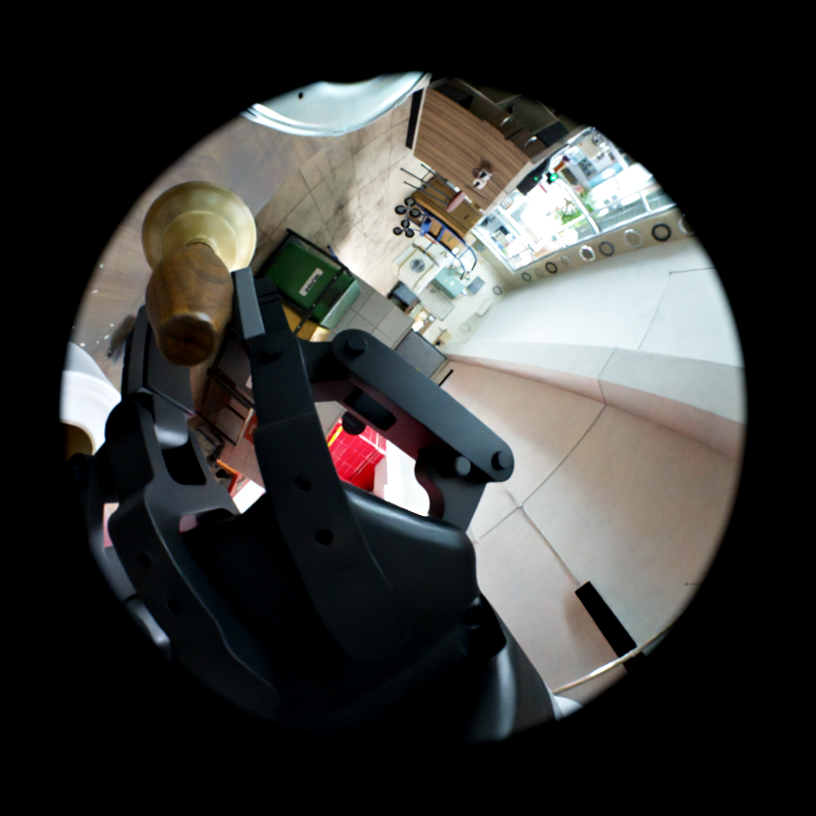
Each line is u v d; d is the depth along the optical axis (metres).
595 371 1.530
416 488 3.881
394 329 1.526
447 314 6.462
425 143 0.685
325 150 0.499
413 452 0.060
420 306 6.326
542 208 4.471
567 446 1.825
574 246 2.904
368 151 0.667
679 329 0.946
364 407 0.061
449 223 1.733
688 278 0.811
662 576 0.462
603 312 2.128
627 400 1.244
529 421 2.547
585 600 0.766
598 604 0.675
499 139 0.453
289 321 1.079
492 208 0.998
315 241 1.184
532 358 2.591
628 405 1.269
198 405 1.172
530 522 1.681
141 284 0.064
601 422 1.576
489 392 3.856
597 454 1.460
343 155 0.598
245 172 0.070
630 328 1.596
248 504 2.618
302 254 0.942
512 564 1.519
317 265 0.981
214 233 0.051
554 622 0.845
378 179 1.006
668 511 0.653
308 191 0.699
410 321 1.516
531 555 1.435
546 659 0.655
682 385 0.680
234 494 2.293
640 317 1.478
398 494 3.887
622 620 0.494
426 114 0.452
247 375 1.155
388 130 0.563
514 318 4.798
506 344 3.494
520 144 0.437
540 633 0.851
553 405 2.311
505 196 0.854
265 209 0.598
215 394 1.224
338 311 1.207
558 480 1.701
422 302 6.243
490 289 6.276
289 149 0.077
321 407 1.680
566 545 1.231
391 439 0.061
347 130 0.057
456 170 0.822
